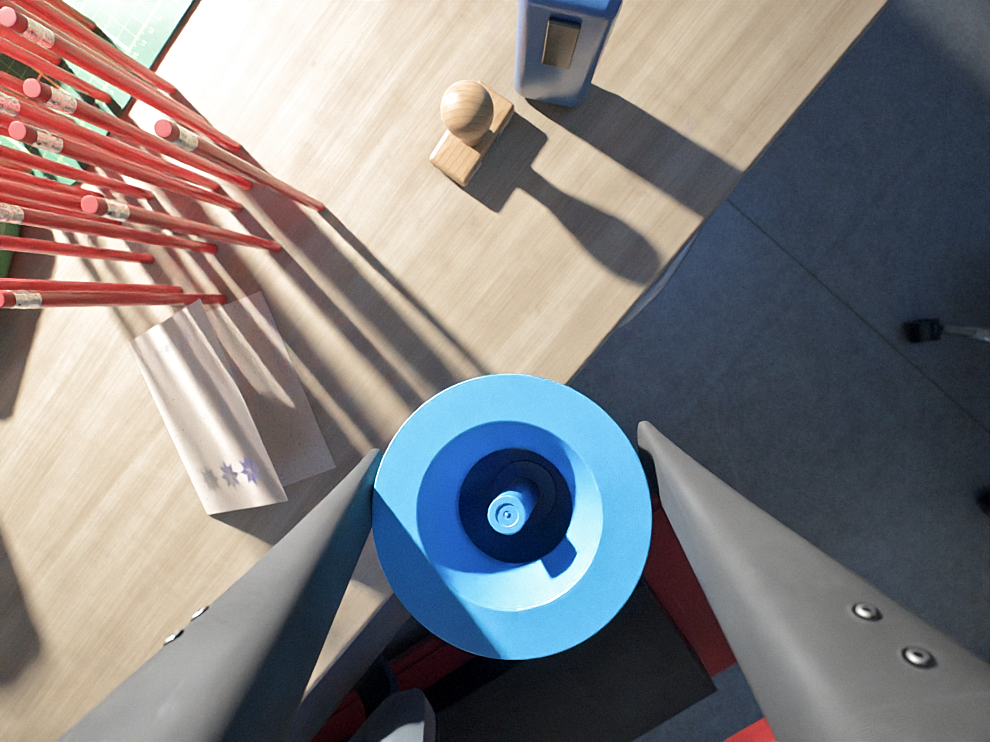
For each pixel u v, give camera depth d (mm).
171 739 76
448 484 162
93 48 324
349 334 422
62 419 433
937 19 1066
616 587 144
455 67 395
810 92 395
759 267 1135
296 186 407
